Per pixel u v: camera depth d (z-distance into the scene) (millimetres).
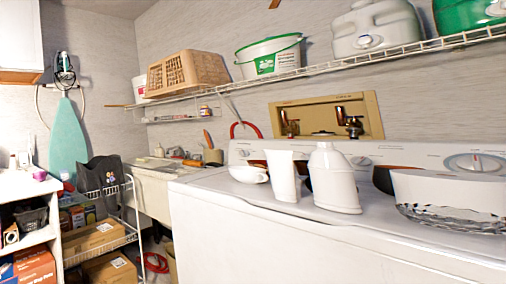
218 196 615
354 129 765
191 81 982
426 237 342
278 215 487
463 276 298
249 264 550
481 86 570
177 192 752
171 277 1140
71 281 1080
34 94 1362
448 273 309
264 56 852
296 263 463
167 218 1054
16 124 1302
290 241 471
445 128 618
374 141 633
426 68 640
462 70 592
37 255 807
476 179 379
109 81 1665
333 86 813
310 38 864
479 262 288
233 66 1137
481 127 573
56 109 1433
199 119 1336
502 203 355
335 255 410
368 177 619
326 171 456
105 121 1603
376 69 722
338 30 679
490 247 307
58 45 1498
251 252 544
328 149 462
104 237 1014
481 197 366
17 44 1024
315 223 433
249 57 912
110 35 1725
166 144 1596
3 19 1007
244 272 562
